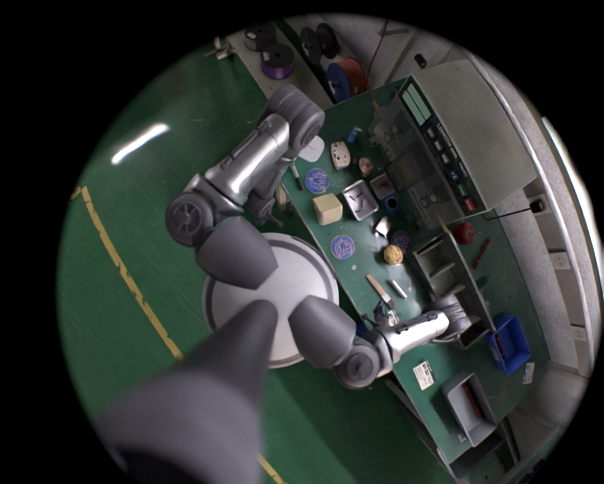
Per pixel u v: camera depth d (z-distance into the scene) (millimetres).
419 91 562
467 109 577
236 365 107
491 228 963
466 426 994
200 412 61
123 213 1391
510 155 609
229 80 1458
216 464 57
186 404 61
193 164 1457
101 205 1356
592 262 457
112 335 1415
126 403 56
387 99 851
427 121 604
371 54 1039
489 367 1000
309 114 358
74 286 1345
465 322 482
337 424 1730
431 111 572
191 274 1496
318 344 385
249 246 362
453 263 874
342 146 806
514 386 1038
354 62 973
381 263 880
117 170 1362
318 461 1720
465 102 575
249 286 362
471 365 980
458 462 1323
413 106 610
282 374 1637
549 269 899
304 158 803
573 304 778
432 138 625
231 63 1449
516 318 929
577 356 849
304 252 409
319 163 819
